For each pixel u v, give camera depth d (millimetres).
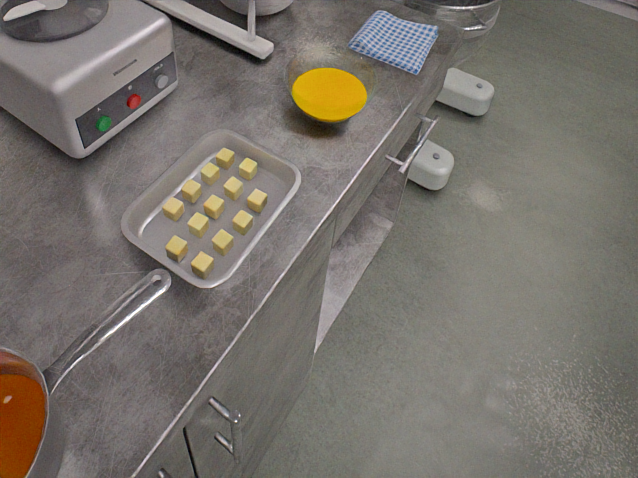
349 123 851
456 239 1639
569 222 1707
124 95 759
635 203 1778
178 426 534
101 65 704
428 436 1233
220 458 782
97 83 706
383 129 844
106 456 499
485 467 1192
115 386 544
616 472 1196
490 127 2023
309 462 1184
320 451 1200
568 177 1851
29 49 705
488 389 1316
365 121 856
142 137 807
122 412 527
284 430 1228
